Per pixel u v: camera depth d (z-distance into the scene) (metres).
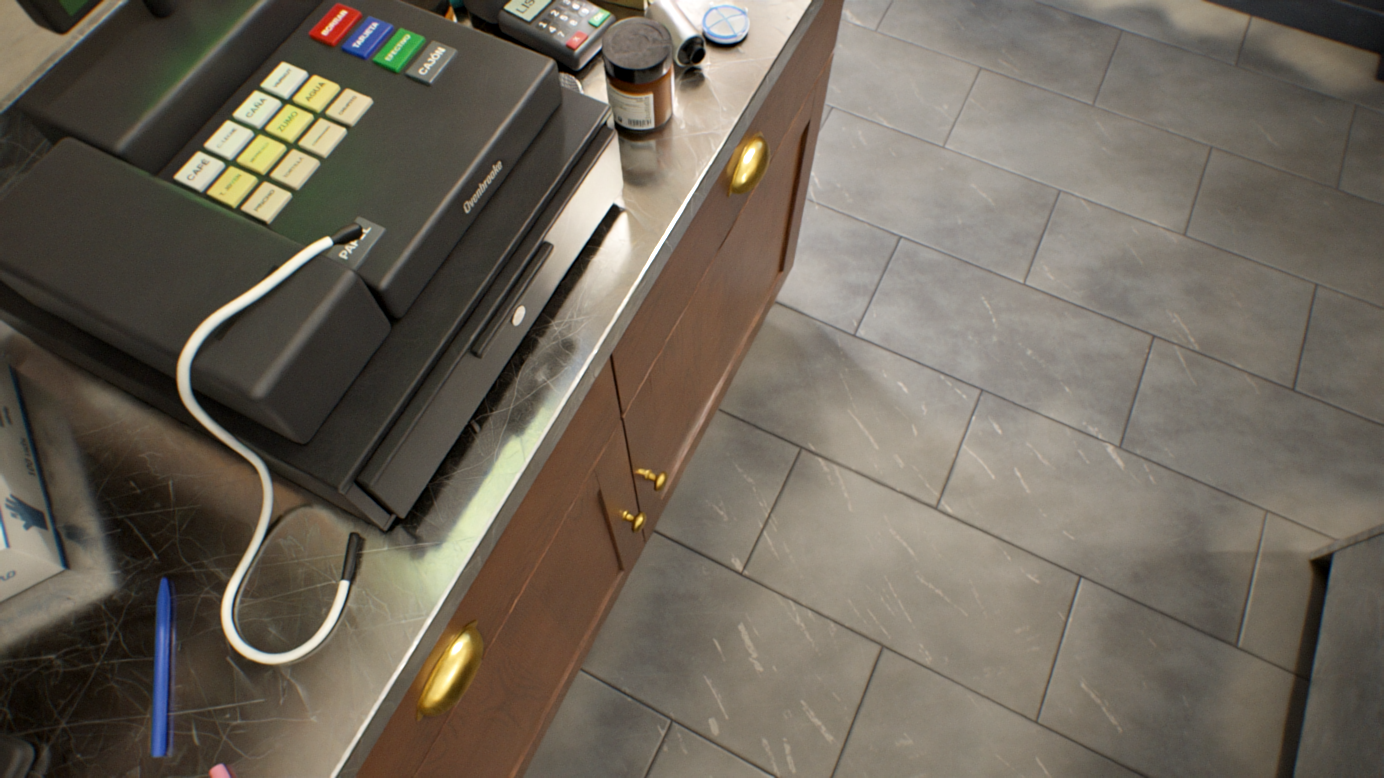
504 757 1.201
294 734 0.614
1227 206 1.937
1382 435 1.693
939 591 1.573
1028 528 1.622
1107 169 1.987
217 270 0.563
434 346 0.630
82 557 0.672
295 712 0.621
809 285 1.862
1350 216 1.921
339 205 0.629
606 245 0.793
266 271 0.563
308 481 0.627
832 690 1.501
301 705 0.623
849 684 1.505
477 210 0.672
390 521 0.671
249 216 0.626
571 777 1.447
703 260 1.039
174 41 0.655
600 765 1.454
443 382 0.632
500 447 0.708
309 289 0.556
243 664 0.636
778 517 1.638
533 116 0.692
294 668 0.634
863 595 1.572
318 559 0.669
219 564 0.668
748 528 1.630
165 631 0.640
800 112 1.201
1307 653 1.517
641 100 0.806
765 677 1.512
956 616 1.554
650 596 1.577
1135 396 1.739
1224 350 1.779
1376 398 1.728
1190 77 2.106
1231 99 2.074
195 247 0.572
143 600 0.657
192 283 0.559
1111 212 1.935
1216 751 1.451
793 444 1.704
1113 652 1.523
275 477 0.699
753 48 0.898
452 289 0.651
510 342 0.711
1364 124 2.035
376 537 0.676
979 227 1.922
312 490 0.674
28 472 0.686
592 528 1.118
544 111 0.706
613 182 0.773
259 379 0.528
